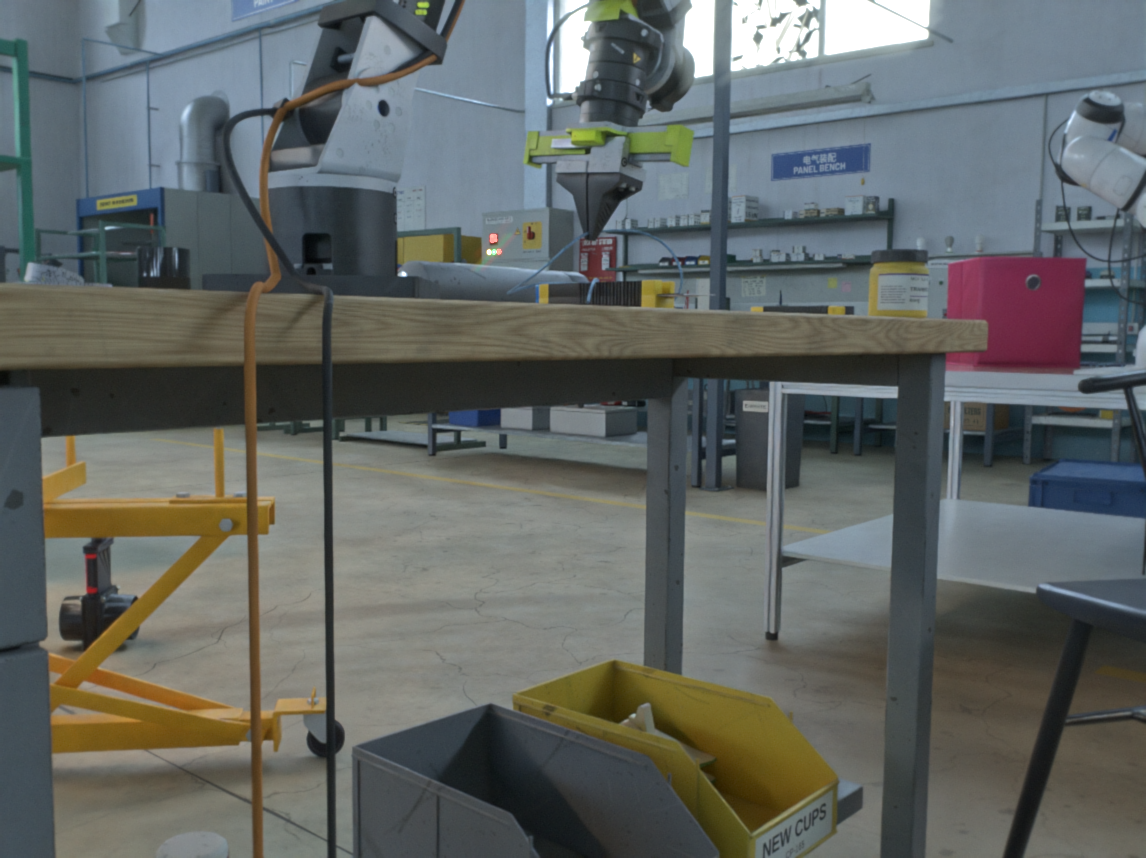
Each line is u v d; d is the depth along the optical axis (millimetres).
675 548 1680
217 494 1979
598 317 832
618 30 1017
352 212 755
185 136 12851
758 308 1330
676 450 1664
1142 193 2397
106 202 12513
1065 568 2681
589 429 6286
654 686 1541
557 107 9707
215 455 1973
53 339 531
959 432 3777
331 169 753
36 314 524
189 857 812
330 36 815
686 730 1511
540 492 5451
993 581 2531
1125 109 2593
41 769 571
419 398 1276
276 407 1133
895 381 1415
